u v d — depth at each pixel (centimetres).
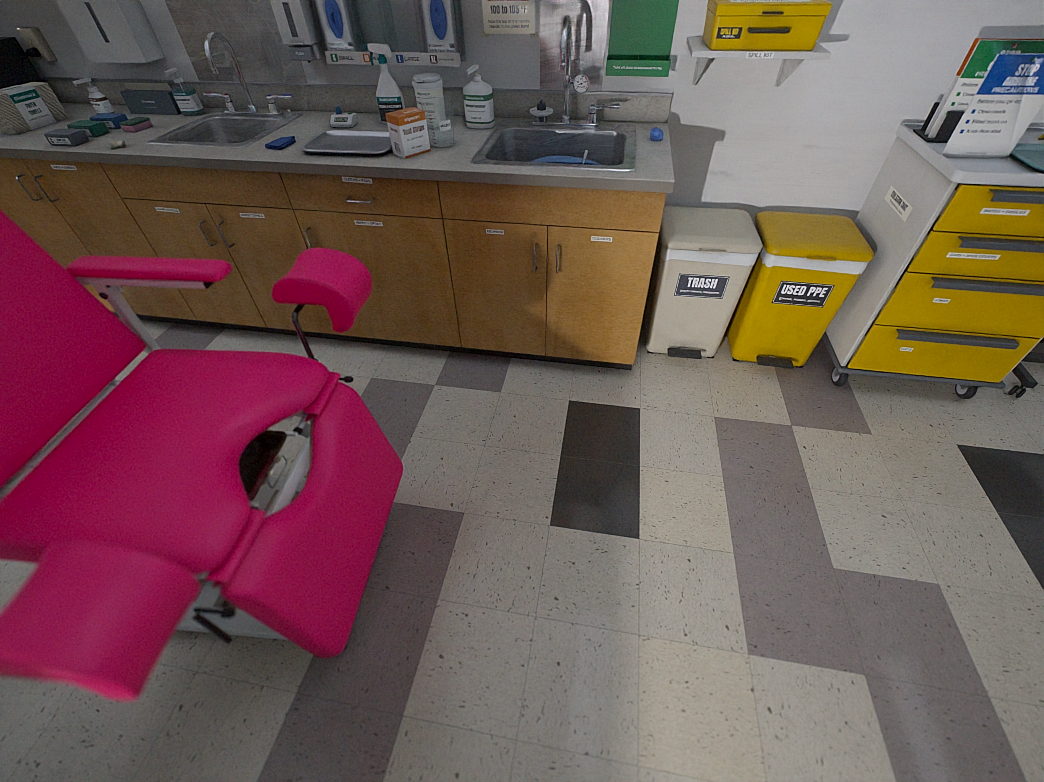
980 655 131.9
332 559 122.2
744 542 157.0
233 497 100.8
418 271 191.1
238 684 129.7
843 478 174.2
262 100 210.8
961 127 144.9
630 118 190.7
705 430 191.7
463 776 114.9
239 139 209.4
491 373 218.1
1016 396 200.4
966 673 128.8
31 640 61.0
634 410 200.2
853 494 169.3
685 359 222.9
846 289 184.8
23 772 116.8
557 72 185.6
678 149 197.3
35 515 95.2
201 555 91.9
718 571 150.1
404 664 132.6
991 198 143.5
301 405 123.1
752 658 132.3
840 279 182.2
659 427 193.2
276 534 106.9
